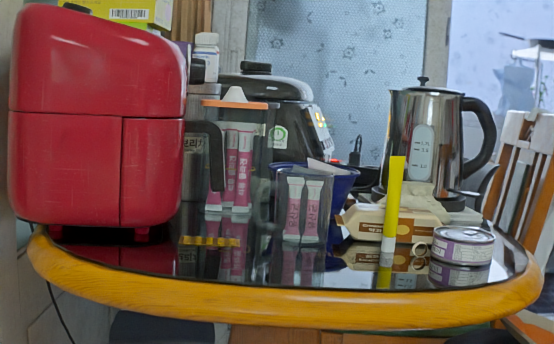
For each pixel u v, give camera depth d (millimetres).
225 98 923
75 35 677
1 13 761
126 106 702
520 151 1363
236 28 1718
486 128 1037
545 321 934
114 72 692
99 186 710
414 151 994
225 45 1720
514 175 1348
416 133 992
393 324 586
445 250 716
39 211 703
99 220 722
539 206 1141
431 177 989
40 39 670
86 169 703
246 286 602
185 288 592
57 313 1019
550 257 3199
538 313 2390
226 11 1707
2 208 827
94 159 703
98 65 687
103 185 711
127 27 706
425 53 1739
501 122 3256
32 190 697
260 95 1142
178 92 743
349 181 922
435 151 986
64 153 695
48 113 690
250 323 586
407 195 898
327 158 1223
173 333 1283
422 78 1032
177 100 744
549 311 2414
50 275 639
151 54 704
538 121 1239
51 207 702
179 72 741
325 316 581
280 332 1058
